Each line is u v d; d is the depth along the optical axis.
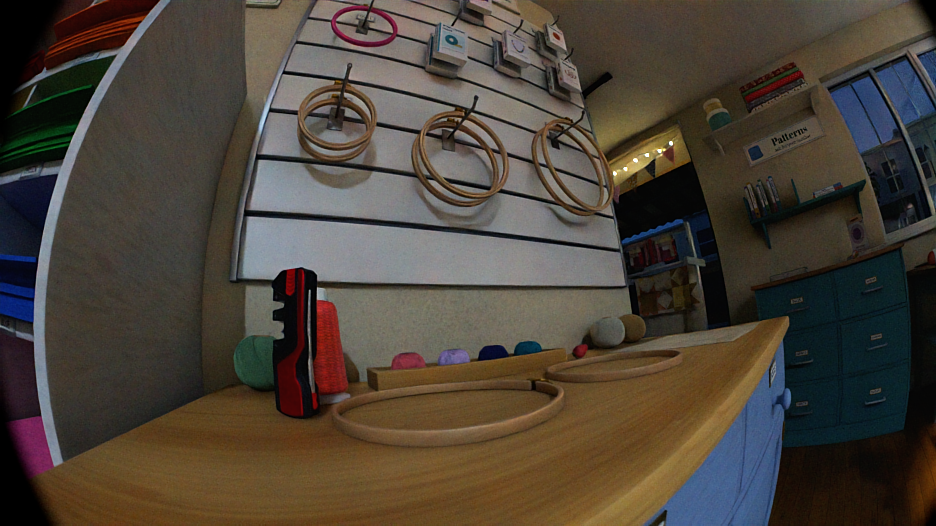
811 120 1.172
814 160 1.219
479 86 0.708
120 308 0.120
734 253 1.826
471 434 0.149
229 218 0.370
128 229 0.131
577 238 0.745
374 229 0.484
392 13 0.613
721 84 1.733
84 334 0.070
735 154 1.771
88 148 0.062
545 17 1.072
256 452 0.111
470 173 0.614
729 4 1.011
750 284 1.708
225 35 0.221
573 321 0.699
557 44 0.846
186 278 0.266
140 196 0.144
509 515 0.075
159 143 0.159
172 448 0.082
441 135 0.599
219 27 0.195
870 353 0.635
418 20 0.652
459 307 0.555
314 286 0.221
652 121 2.324
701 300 1.736
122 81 0.075
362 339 0.452
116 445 0.054
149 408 0.142
